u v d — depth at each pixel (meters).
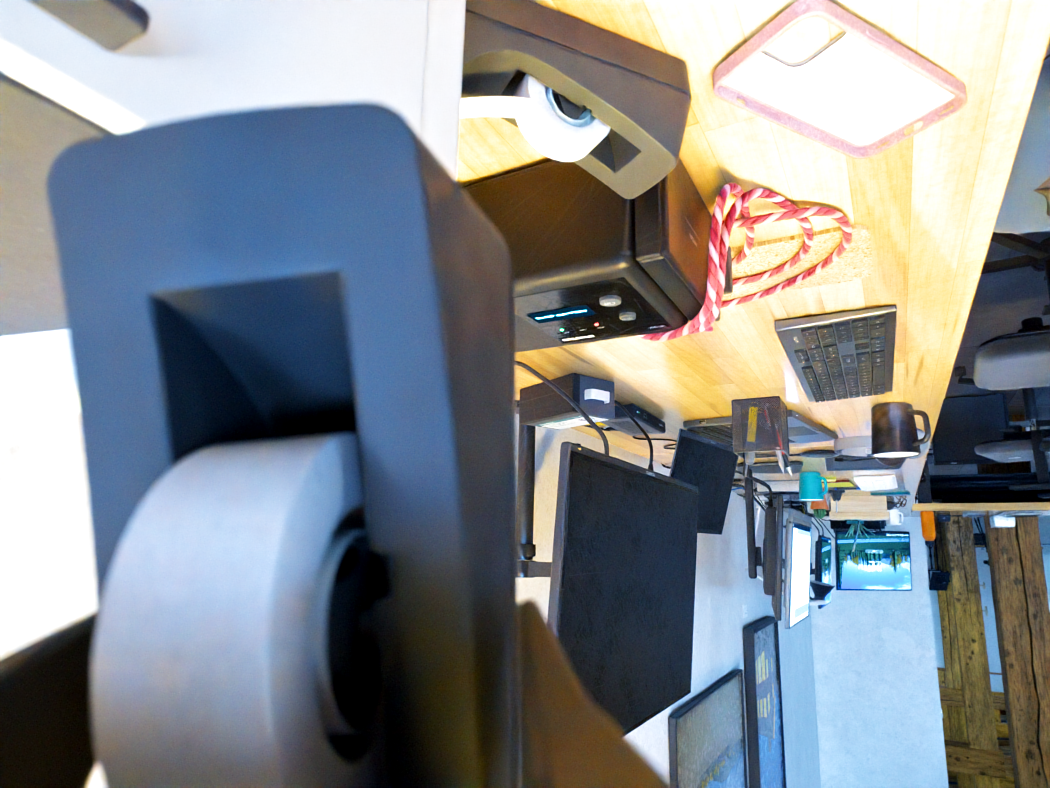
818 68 0.383
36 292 0.274
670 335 0.556
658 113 0.367
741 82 0.394
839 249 0.595
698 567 2.609
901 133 0.438
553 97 0.371
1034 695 4.451
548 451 1.537
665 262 0.437
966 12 0.346
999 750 8.032
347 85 0.203
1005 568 4.659
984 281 2.508
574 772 0.056
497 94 0.365
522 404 1.174
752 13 0.350
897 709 5.229
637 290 0.474
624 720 0.935
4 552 0.585
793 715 4.411
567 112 0.362
